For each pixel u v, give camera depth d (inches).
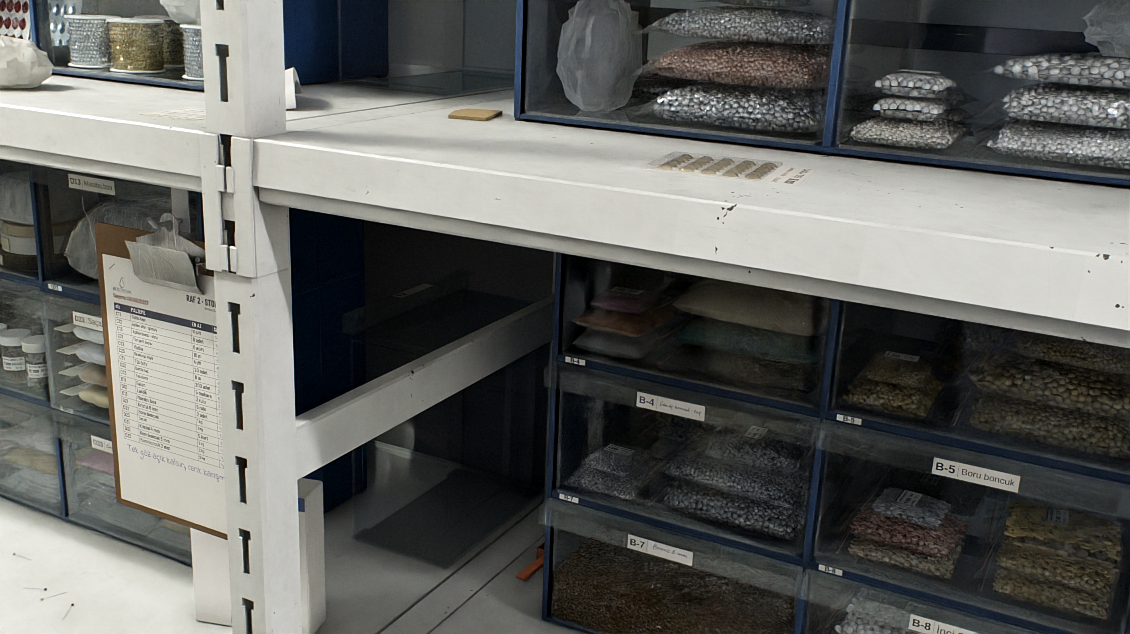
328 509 69.08
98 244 48.99
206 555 56.11
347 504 70.40
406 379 52.59
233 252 41.33
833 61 40.62
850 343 55.81
